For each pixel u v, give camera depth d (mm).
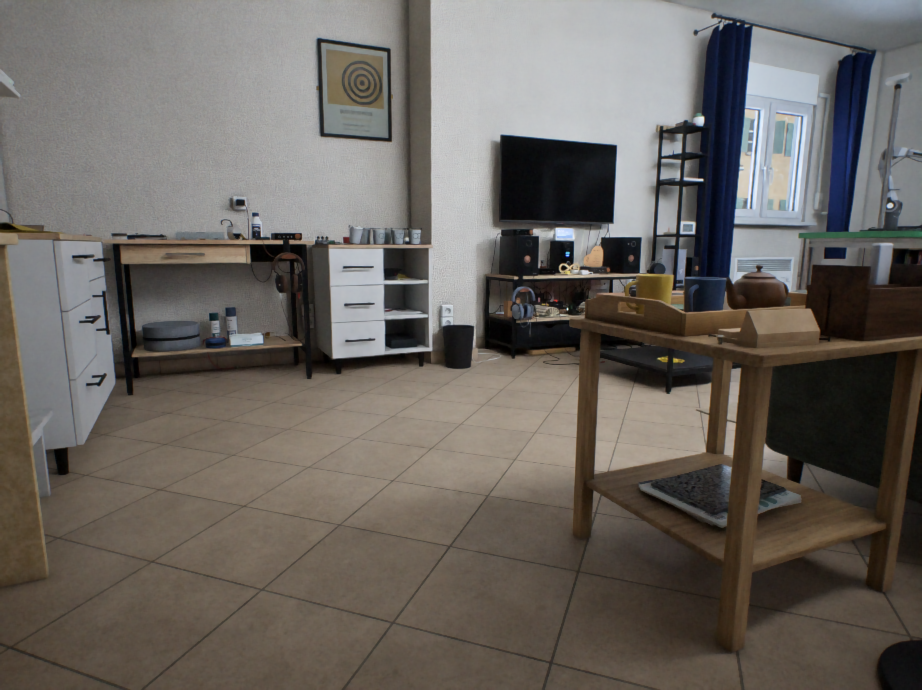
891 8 4398
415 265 3549
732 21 4270
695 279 1179
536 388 2955
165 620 1125
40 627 1103
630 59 4238
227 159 3242
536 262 3717
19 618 1129
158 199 3134
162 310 3228
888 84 2572
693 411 2554
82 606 1167
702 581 1261
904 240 2539
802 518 1219
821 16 4555
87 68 2914
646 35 4263
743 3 4316
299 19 3281
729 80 4231
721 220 4394
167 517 1548
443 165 3396
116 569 1300
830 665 1009
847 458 1459
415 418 2438
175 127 3113
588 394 1374
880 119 5433
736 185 4439
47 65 2846
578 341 3926
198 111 3146
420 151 3500
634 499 1308
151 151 3085
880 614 1150
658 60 4342
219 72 3158
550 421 2402
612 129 4271
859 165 5486
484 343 4100
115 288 3117
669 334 1126
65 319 1737
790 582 1258
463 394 2832
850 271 1064
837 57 5130
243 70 3205
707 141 4252
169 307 3240
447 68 3313
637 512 1253
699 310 1185
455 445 2111
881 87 5407
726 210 4433
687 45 4431
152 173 3103
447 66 3312
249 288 3400
